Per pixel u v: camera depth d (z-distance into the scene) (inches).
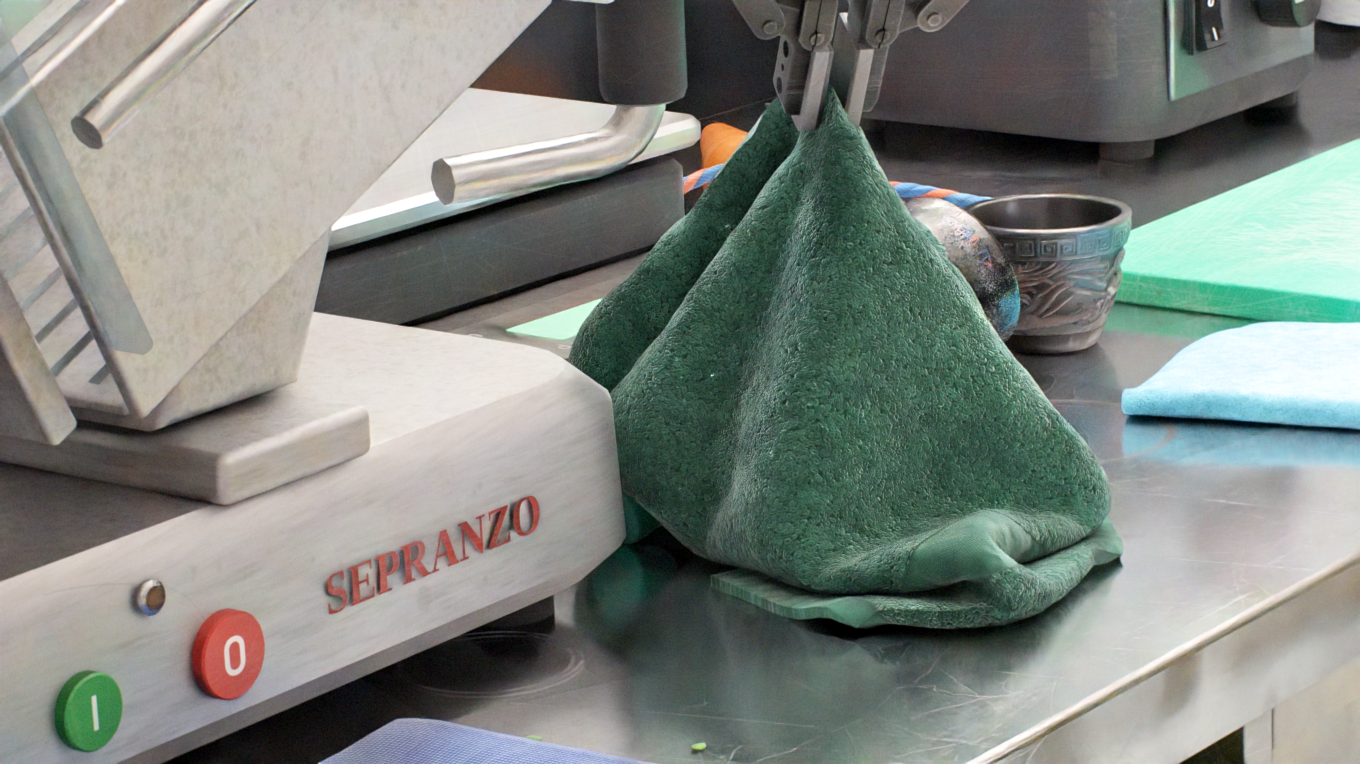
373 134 49.56
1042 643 54.07
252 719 50.53
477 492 53.11
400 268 64.31
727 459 57.25
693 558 58.32
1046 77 83.16
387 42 49.56
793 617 55.37
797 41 56.17
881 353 56.27
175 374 47.33
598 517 55.18
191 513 49.49
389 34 49.57
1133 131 82.71
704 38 88.57
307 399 51.79
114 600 48.01
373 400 54.17
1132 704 52.66
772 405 56.15
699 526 57.64
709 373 57.52
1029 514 57.10
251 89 47.75
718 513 57.34
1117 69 82.32
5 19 72.15
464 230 65.41
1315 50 93.75
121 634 48.15
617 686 53.12
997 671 53.06
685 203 80.89
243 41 47.54
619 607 56.30
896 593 55.54
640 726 51.60
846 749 50.49
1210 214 75.44
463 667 54.12
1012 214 69.82
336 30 48.80
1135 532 58.62
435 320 65.24
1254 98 85.66
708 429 57.53
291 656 50.54
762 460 56.01
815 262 56.41
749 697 52.49
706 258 58.38
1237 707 54.93
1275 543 57.86
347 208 49.37
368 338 57.42
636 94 52.90
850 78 56.67
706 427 57.54
